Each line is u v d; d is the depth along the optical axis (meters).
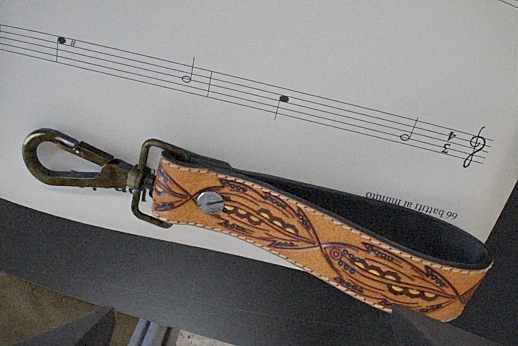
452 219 0.163
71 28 0.143
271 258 0.178
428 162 0.154
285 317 0.192
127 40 0.143
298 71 0.144
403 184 0.158
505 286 0.174
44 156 0.165
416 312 0.114
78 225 0.181
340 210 0.161
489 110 0.143
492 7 0.128
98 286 0.195
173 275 0.188
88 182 0.159
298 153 0.157
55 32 0.144
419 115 0.147
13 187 0.174
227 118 0.153
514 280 0.173
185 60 0.145
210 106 0.151
